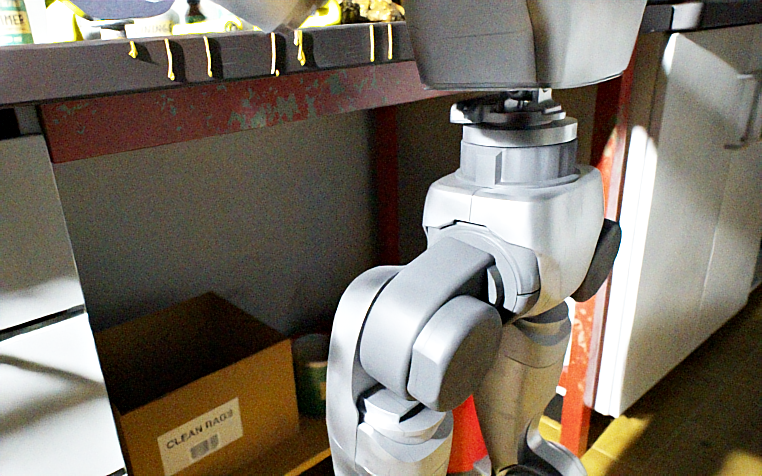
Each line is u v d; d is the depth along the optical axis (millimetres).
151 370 1070
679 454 1142
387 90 590
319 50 466
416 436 432
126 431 754
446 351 356
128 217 1093
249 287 1312
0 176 381
